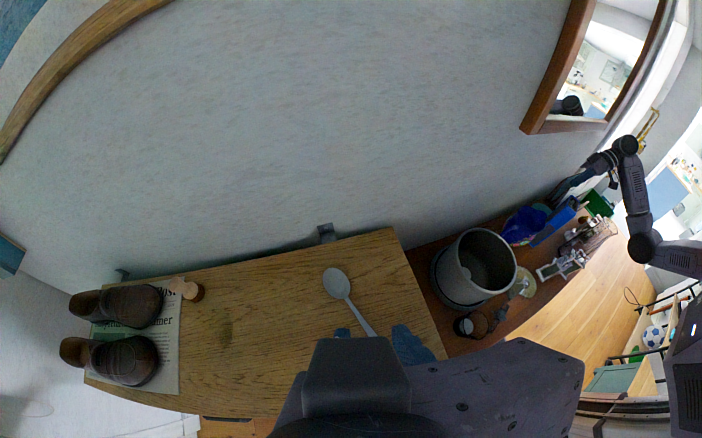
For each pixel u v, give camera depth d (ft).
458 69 0.534
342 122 0.623
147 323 0.710
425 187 1.061
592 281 2.964
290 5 0.316
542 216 1.316
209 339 0.749
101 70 0.224
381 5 0.353
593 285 2.886
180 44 0.294
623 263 2.872
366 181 0.893
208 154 0.562
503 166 1.121
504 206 1.797
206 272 1.003
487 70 0.545
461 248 1.505
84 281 0.875
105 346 0.471
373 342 0.208
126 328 0.692
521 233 1.333
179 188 0.619
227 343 0.746
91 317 0.545
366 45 0.437
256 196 0.782
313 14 0.346
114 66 0.240
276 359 0.712
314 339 0.776
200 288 0.899
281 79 0.460
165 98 0.374
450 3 0.353
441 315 1.266
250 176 0.692
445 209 1.369
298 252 1.083
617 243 3.371
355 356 0.176
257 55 0.389
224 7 0.272
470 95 0.629
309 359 0.716
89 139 0.320
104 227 0.593
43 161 0.234
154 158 0.488
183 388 0.558
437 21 0.398
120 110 0.327
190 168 0.575
